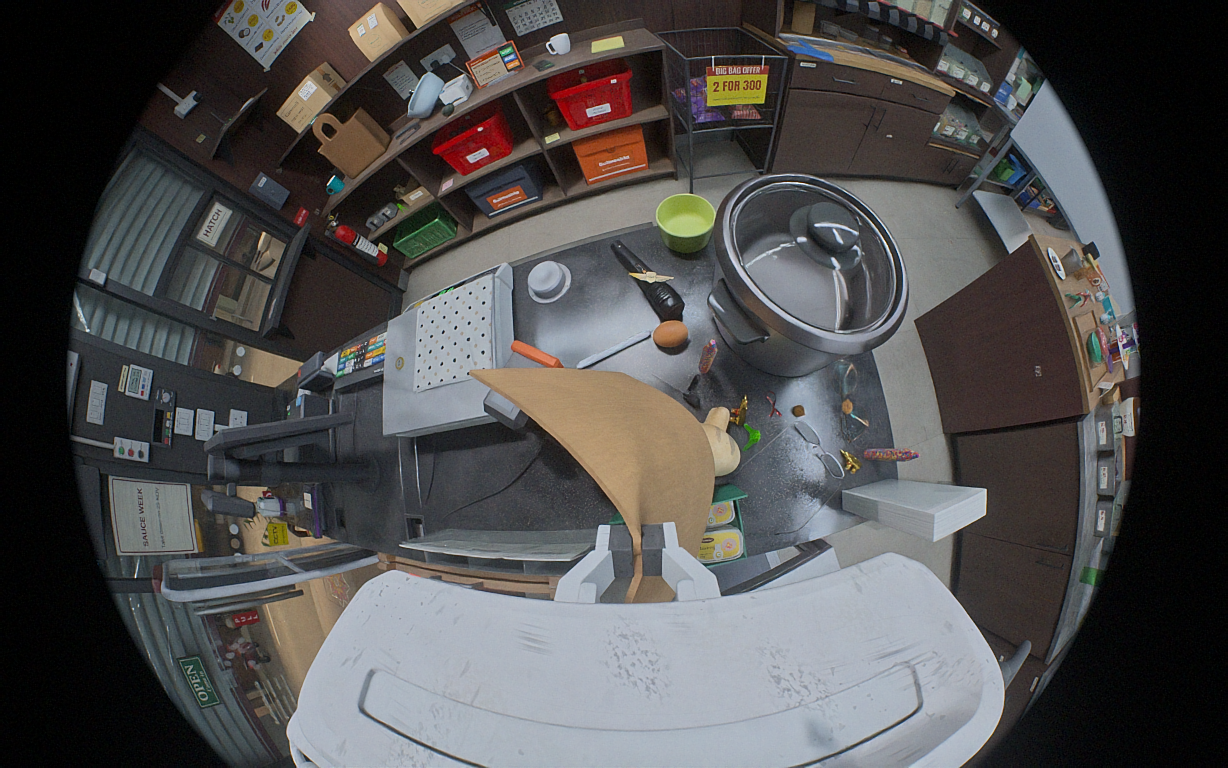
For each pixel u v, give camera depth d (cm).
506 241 180.2
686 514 19.6
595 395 22.8
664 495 16.1
